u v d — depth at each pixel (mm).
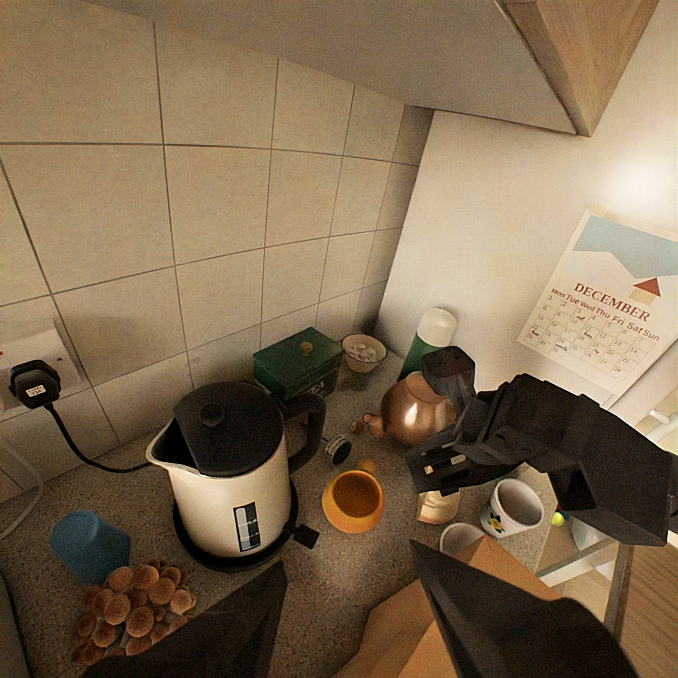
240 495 276
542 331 536
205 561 345
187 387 522
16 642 243
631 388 460
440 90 343
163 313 415
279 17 198
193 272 417
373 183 580
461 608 62
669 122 323
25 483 376
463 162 530
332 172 494
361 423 571
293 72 351
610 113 361
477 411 240
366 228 645
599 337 469
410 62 256
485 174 512
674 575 385
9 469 350
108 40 221
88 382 380
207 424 269
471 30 161
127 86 249
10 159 219
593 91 264
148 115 275
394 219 700
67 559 268
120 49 230
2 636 231
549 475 193
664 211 358
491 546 174
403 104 514
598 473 158
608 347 463
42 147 230
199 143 326
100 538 292
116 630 233
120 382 418
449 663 124
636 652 305
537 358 560
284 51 294
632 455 161
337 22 192
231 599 86
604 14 182
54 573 312
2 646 224
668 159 337
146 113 273
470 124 495
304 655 300
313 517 437
